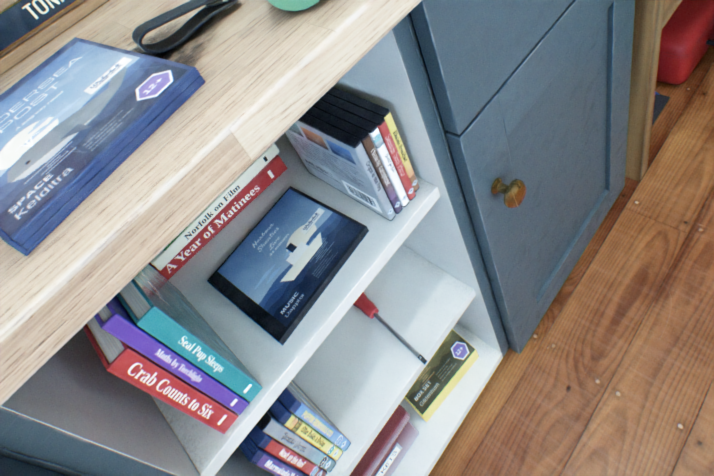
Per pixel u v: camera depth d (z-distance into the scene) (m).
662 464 0.756
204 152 0.268
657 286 0.929
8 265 0.254
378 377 0.665
